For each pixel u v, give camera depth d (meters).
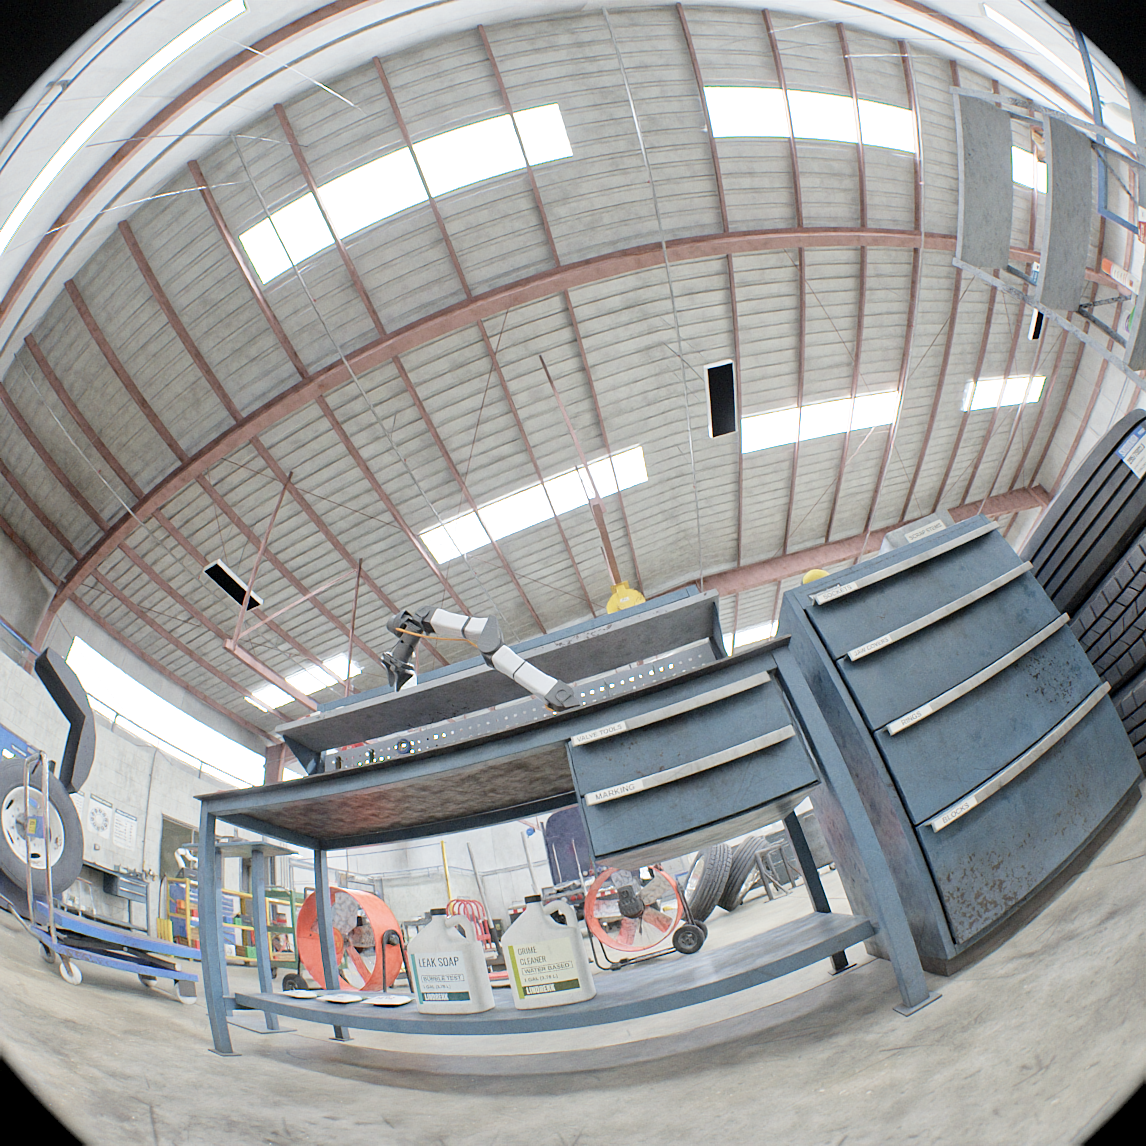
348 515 8.613
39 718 2.870
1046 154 0.418
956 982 0.445
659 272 6.782
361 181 4.331
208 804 1.045
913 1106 0.182
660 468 10.186
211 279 4.426
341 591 9.937
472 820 1.465
